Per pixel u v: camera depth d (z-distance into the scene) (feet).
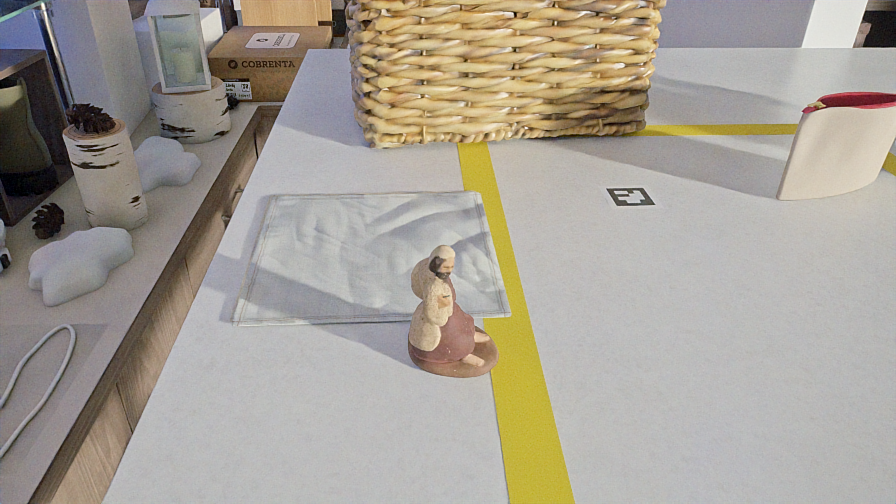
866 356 1.527
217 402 1.383
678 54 3.667
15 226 3.799
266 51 5.551
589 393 1.416
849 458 1.274
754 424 1.346
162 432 1.312
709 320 1.636
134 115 5.048
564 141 2.595
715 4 4.850
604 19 2.363
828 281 1.786
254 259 1.837
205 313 1.639
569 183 2.279
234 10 7.711
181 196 4.134
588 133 2.590
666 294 1.728
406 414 1.359
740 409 1.381
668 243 1.946
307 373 1.460
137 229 3.784
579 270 1.820
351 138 2.600
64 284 3.179
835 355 1.529
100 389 2.730
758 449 1.290
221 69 5.441
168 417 1.346
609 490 1.206
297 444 1.289
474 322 1.620
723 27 4.874
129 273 3.404
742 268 1.837
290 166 2.374
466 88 2.437
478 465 1.251
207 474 1.227
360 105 2.494
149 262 3.493
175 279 3.793
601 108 2.531
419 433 1.316
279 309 1.644
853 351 1.542
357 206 2.107
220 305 1.668
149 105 5.400
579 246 1.927
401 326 1.604
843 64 3.534
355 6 2.297
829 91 3.149
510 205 2.138
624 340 1.567
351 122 2.745
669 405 1.388
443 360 1.439
